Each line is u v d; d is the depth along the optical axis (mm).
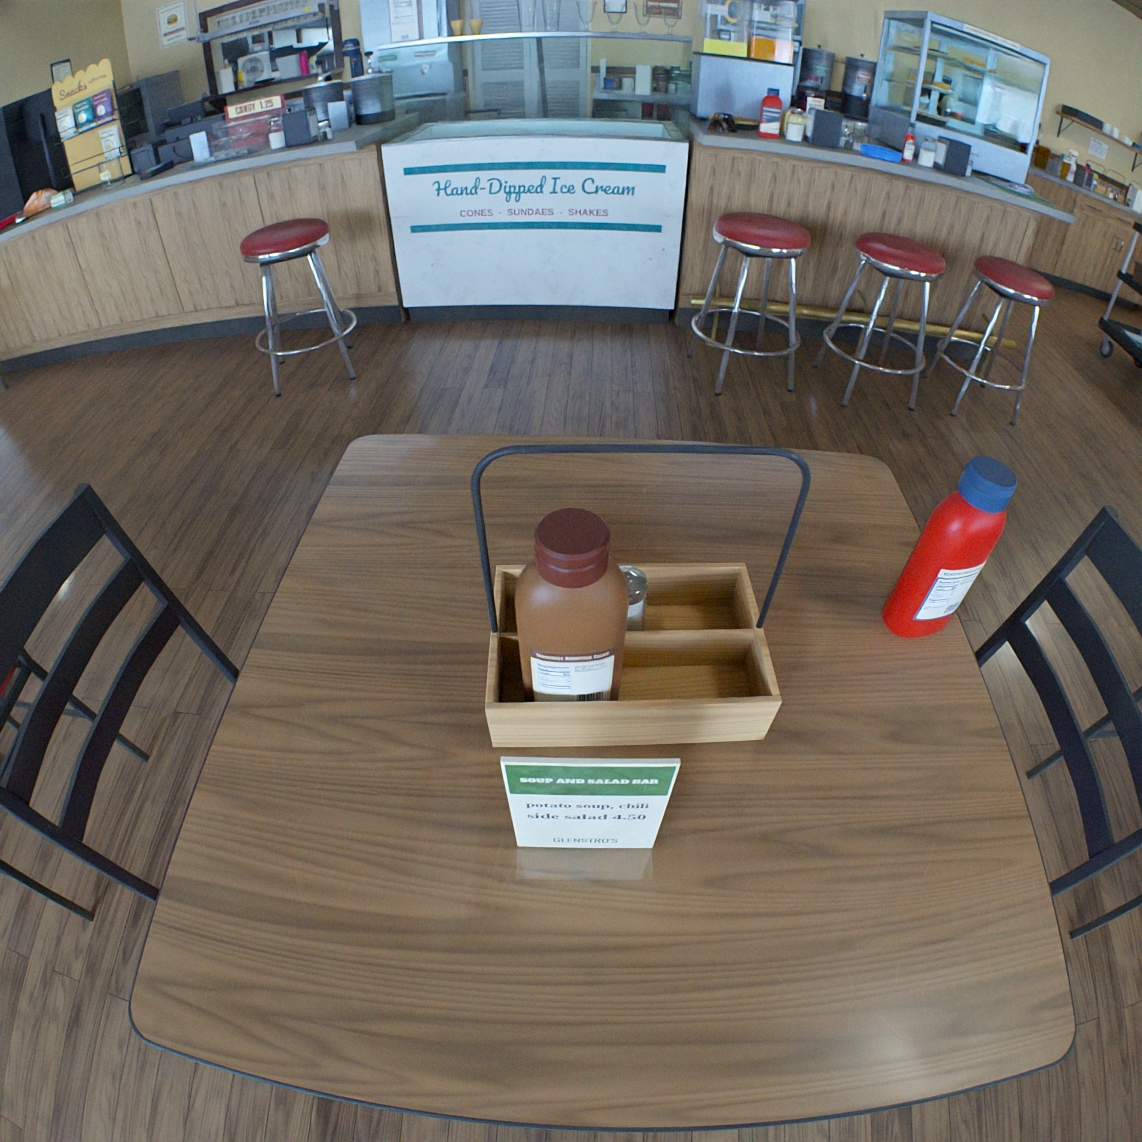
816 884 439
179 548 1776
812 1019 370
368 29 3109
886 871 442
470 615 621
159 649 799
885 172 2107
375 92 2244
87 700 1390
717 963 403
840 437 2169
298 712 543
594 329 2728
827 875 443
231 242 2466
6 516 1926
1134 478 2118
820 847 459
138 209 2284
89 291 2579
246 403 2356
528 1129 840
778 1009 377
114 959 970
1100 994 884
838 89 3599
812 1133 810
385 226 2443
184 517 1876
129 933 1013
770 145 1910
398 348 2626
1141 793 532
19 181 2165
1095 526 650
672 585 597
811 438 2156
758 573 661
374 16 3040
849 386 2259
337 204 2363
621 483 761
